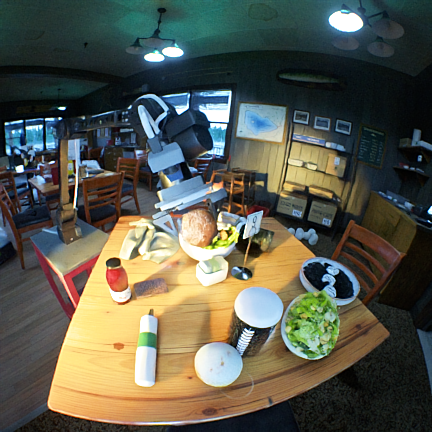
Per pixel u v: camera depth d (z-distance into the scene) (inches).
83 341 11.83
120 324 14.67
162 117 10.30
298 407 22.83
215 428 11.89
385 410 14.01
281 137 112.24
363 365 28.65
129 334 13.89
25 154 77.78
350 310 17.34
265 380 10.83
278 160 118.69
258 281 22.84
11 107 146.50
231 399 9.37
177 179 11.99
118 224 33.13
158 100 10.77
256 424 12.16
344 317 16.47
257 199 135.37
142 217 37.10
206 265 21.16
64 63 97.35
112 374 9.90
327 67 79.61
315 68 83.95
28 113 175.83
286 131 109.51
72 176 64.53
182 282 21.59
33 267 50.72
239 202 143.48
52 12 33.63
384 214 66.37
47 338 29.74
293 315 15.30
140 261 24.22
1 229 65.78
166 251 26.60
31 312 34.34
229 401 9.21
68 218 26.41
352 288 20.21
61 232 26.72
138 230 30.46
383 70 59.52
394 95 62.19
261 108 112.24
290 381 10.49
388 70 57.43
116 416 6.77
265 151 121.42
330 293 18.42
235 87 115.39
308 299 16.19
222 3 50.96
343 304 17.55
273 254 29.04
